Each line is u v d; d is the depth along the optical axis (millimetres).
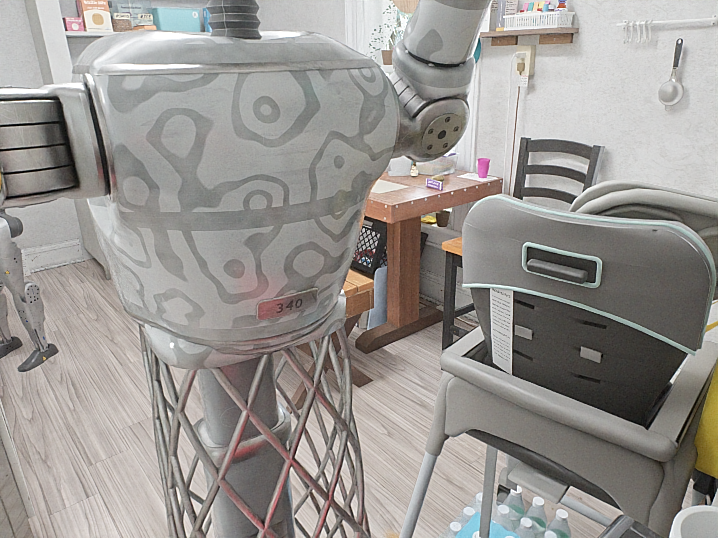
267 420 742
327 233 461
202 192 401
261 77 395
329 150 431
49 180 373
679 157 1894
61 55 3127
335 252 484
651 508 829
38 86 3372
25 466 1883
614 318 790
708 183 1843
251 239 425
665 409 839
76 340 2730
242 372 694
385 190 2238
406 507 1679
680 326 750
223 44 396
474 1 444
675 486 807
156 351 541
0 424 1416
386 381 2332
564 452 905
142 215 415
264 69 396
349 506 804
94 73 381
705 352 994
